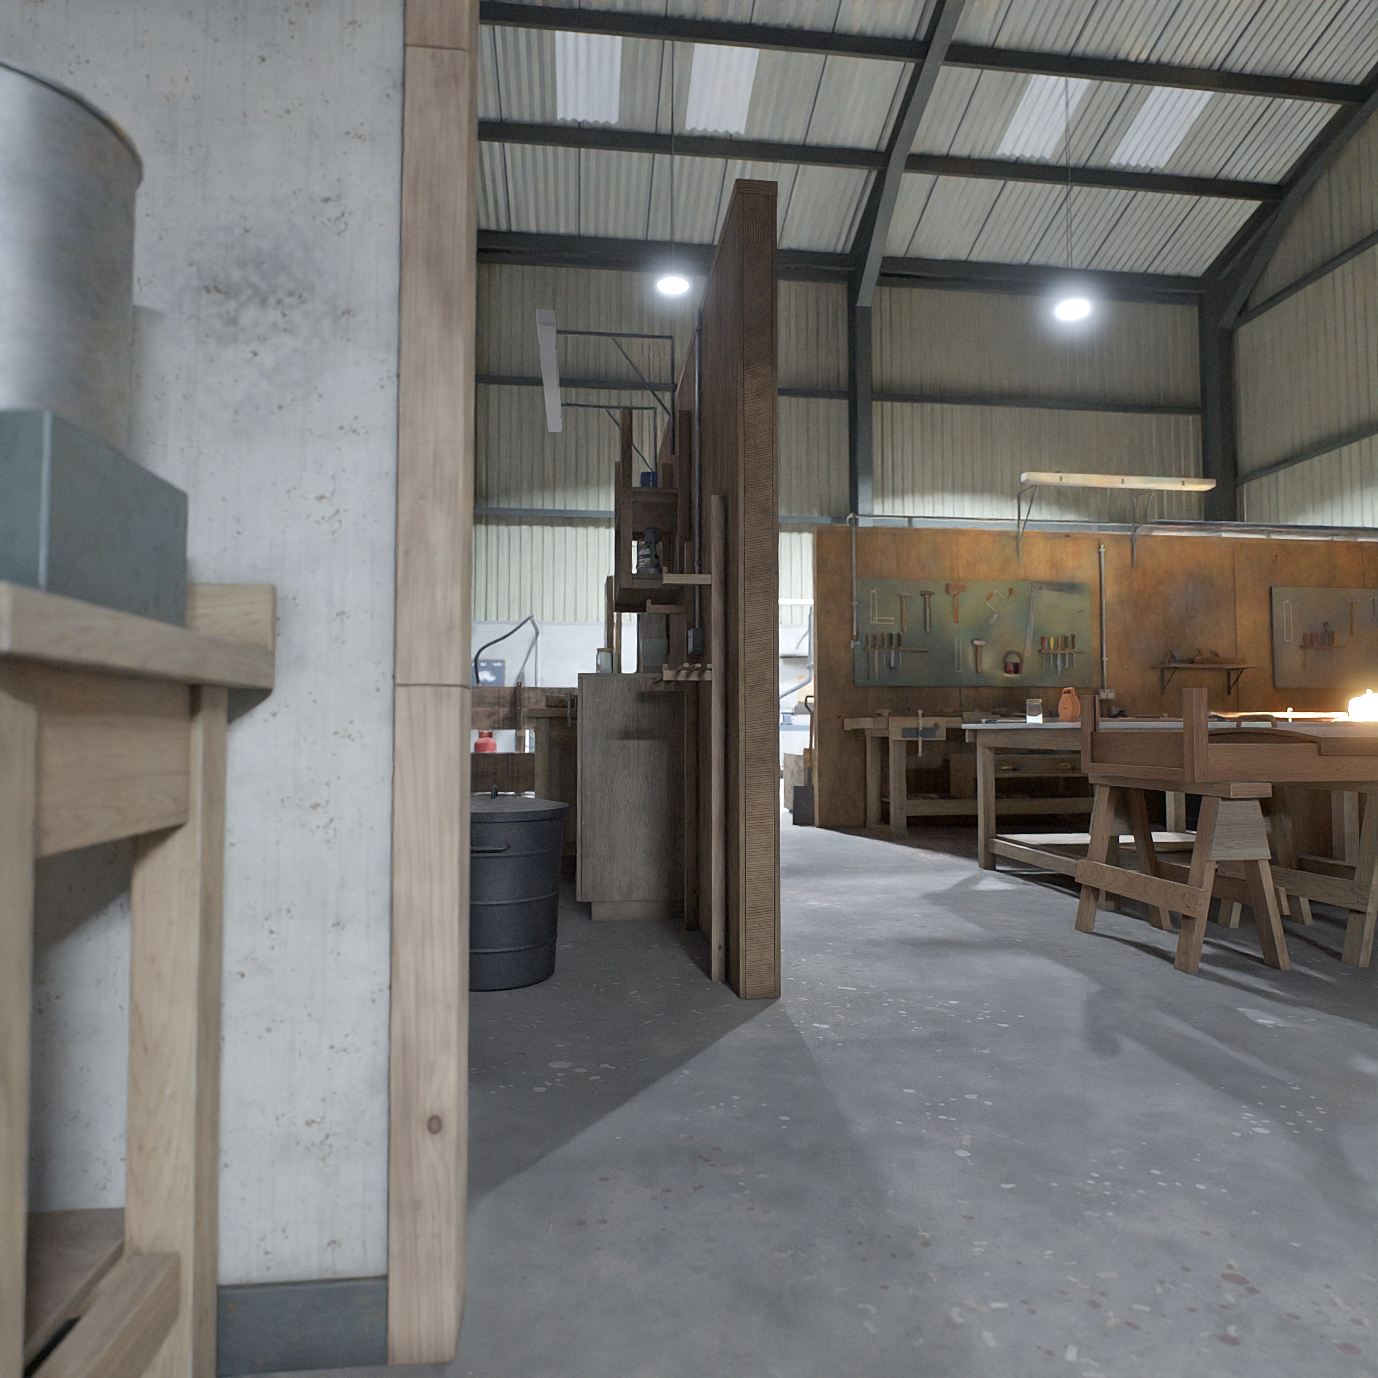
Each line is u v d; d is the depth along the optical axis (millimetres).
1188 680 7524
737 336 2655
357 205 1154
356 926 1116
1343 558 7745
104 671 776
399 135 1164
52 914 1075
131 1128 955
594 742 3663
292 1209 1092
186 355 1121
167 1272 924
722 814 2786
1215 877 3145
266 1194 1090
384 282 1154
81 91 1119
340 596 1130
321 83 1155
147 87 1129
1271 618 7635
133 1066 958
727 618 2814
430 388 1135
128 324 871
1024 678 7334
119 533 822
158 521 898
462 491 1137
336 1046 1107
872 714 7190
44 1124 1064
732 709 2714
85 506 765
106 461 798
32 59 1114
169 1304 929
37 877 1075
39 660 655
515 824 2662
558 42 11009
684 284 10601
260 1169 1090
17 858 657
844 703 7167
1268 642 7627
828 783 7123
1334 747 2899
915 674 7226
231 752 1107
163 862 971
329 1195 1098
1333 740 2900
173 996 966
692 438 3728
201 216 1130
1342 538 7981
